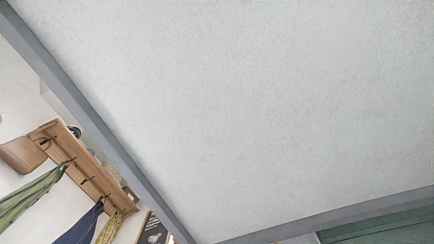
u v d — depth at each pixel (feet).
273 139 1.829
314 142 1.839
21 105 6.020
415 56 1.517
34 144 5.558
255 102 1.680
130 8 1.397
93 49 1.514
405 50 1.499
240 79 1.600
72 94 1.562
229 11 1.398
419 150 1.862
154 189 2.074
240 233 2.380
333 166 1.952
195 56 1.528
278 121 1.752
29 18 1.436
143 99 1.679
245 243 2.283
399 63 1.538
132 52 1.520
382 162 1.925
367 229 2.314
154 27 1.446
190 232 2.381
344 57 1.521
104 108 1.717
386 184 2.037
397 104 1.676
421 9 1.392
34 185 5.090
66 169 6.381
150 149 1.889
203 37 1.471
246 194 2.116
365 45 1.485
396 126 1.762
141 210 7.790
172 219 2.169
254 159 1.925
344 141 1.832
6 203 4.483
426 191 1.988
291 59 1.530
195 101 1.682
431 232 2.084
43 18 1.434
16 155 5.090
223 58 1.532
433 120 1.735
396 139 1.817
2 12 1.332
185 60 1.541
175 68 1.568
